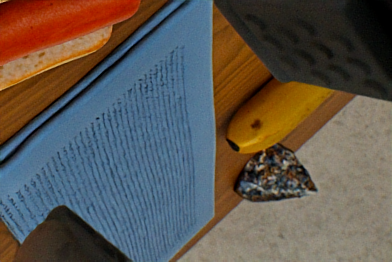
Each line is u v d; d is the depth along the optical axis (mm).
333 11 67
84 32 211
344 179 637
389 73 71
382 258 583
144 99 333
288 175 544
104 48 296
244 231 611
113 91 302
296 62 83
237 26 85
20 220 318
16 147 284
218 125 458
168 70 332
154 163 392
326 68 79
